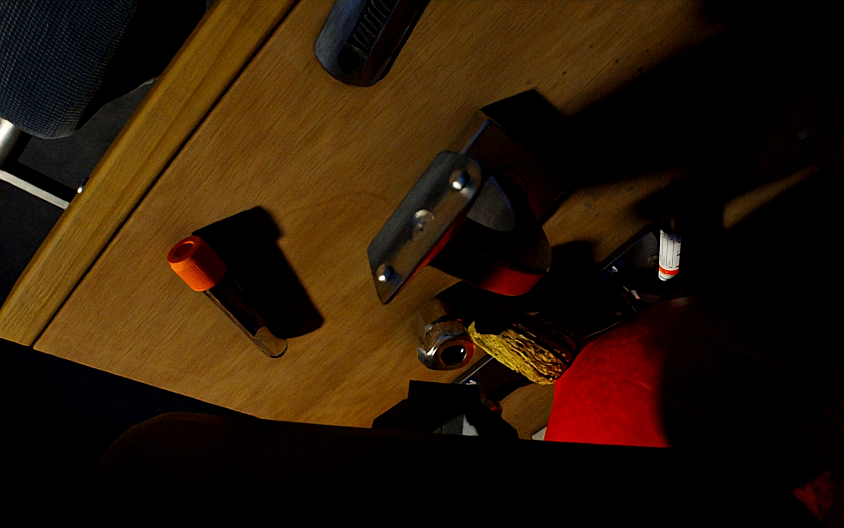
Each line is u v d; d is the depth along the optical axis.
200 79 0.159
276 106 0.173
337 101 0.178
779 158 0.258
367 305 0.249
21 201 0.963
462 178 0.118
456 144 0.199
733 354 0.183
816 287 0.385
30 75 0.177
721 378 0.177
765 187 0.283
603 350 0.226
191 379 0.247
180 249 0.189
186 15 0.273
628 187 0.250
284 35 0.159
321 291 0.234
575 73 0.199
